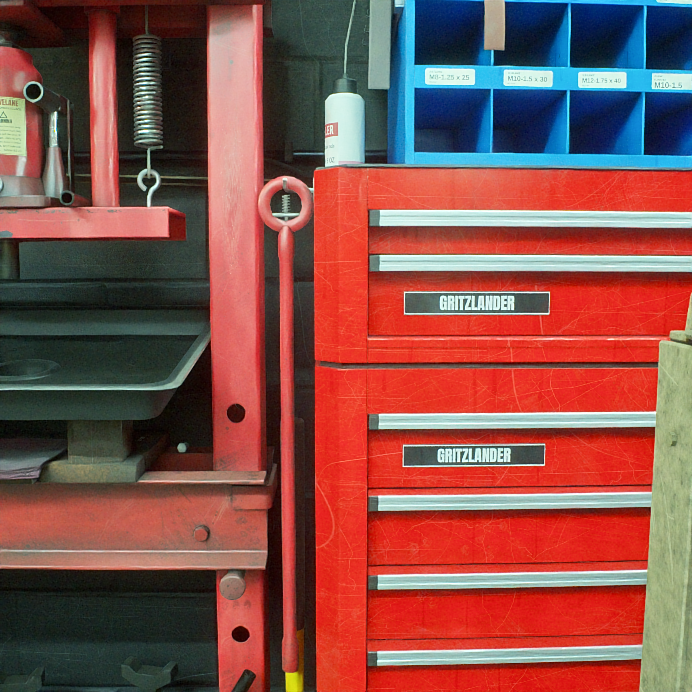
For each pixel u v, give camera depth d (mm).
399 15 1045
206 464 1185
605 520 982
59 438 1199
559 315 951
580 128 1256
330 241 916
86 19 1107
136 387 880
